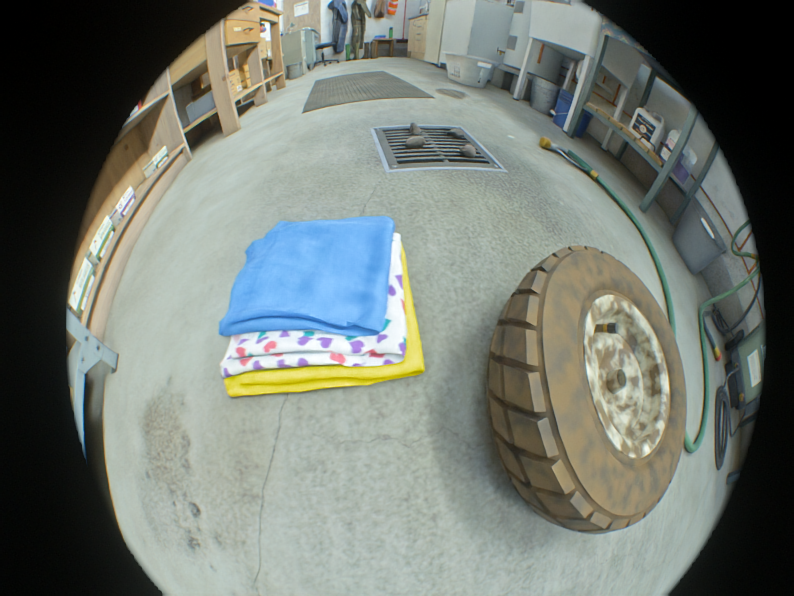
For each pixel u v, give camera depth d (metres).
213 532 0.153
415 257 0.334
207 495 0.175
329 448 0.226
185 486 0.169
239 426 0.221
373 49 2.132
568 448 0.138
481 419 0.250
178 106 0.398
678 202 0.592
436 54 1.541
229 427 0.218
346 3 1.224
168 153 0.452
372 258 0.282
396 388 0.259
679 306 0.382
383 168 0.435
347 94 0.770
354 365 0.242
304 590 0.148
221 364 0.246
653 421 0.164
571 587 0.149
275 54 0.835
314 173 0.424
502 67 1.012
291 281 0.273
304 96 0.845
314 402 0.244
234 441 0.213
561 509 0.135
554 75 0.879
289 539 0.176
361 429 0.238
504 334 0.216
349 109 0.646
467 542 0.193
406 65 1.596
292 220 0.358
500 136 0.594
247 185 0.416
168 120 0.304
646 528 0.167
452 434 0.242
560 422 0.146
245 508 0.181
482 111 0.729
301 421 0.234
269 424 0.228
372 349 0.245
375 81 0.950
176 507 0.148
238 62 0.729
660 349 0.191
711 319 0.414
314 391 0.249
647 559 0.132
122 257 0.290
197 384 0.232
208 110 0.506
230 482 0.191
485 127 0.620
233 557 0.145
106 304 0.226
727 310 0.385
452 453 0.234
